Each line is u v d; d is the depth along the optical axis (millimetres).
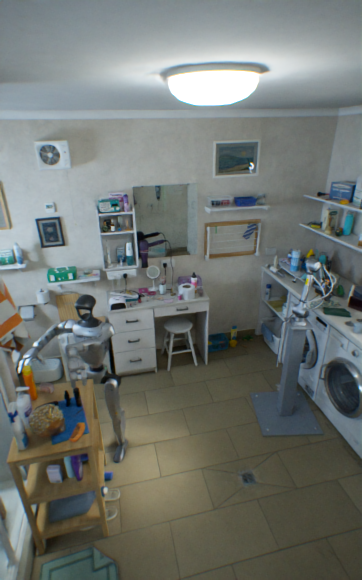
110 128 2730
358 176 2955
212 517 2105
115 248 3160
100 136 2738
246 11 582
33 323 3303
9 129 2577
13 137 2605
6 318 1714
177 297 3166
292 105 2562
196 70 1005
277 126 3027
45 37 707
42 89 1442
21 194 2788
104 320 3318
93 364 2198
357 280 3098
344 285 3103
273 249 3536
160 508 2160
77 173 2817
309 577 1827
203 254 3404
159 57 895
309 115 3044
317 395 2906
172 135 2859
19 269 2977
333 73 1218
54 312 3304
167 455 2516
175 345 3810
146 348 3225
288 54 901
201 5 549
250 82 1061
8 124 2563
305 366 2956
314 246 3667
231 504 2175
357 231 3040
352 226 3095
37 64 958
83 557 1919
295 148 3151
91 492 2044
